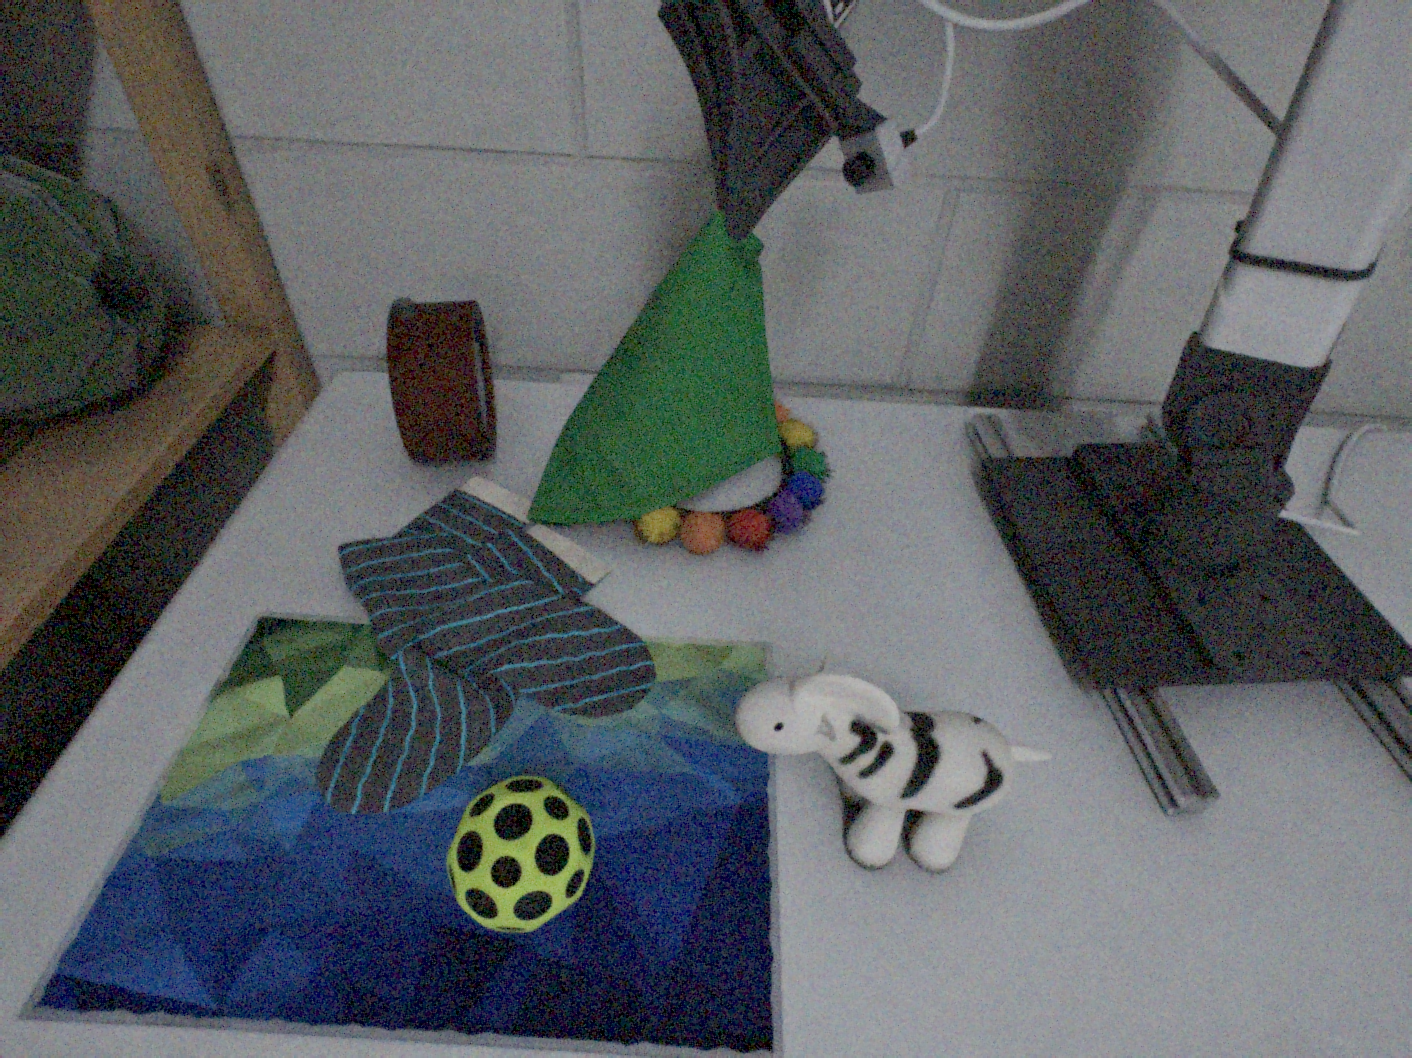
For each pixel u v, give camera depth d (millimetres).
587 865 328
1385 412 741
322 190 639
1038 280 665
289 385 724
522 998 323
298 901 347
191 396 603
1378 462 617
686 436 482
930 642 468
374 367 758
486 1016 318
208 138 581
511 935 340
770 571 505
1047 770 409
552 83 575
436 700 408
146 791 382
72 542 487
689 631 467
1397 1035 326
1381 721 429
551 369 750
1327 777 412
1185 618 442
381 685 430
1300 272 357
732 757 407
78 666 1036
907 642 467
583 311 705
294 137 610
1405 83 307
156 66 540
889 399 757
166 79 545
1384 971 344
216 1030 311
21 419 541
